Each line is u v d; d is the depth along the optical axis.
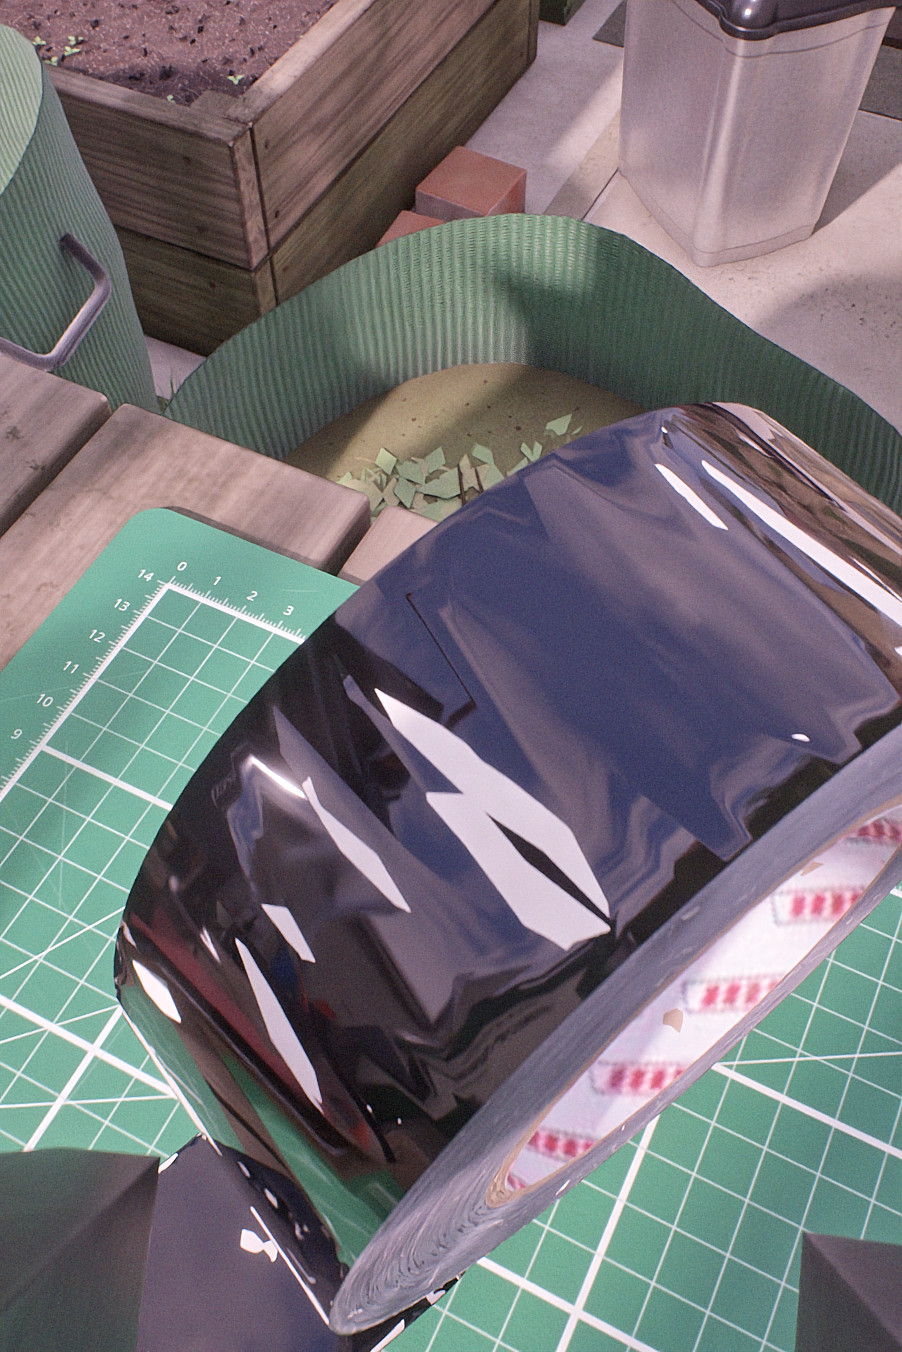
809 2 1.255
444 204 1.504
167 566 0.299
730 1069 0.232
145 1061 0.234
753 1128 0.226
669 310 0.841
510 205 1.531
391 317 0.884
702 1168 0.223
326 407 0.909
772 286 1.504
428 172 1.590
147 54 1.334
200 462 0.321
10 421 0.330
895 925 0.248
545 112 1.708
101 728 0.274
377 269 0.841
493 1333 0.208
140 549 0.302
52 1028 0.237
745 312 1.479
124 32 1.355
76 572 0.301
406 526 0.309
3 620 0.293
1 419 0.330
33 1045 0.235
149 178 1.255
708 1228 0.217
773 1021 0.237
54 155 0.917
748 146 1.385
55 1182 0.110
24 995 0.241
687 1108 0.228
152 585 0.296
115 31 1.352
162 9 1.384
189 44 1.337
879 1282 0.107
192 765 0.269
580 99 1.725
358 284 0.842
